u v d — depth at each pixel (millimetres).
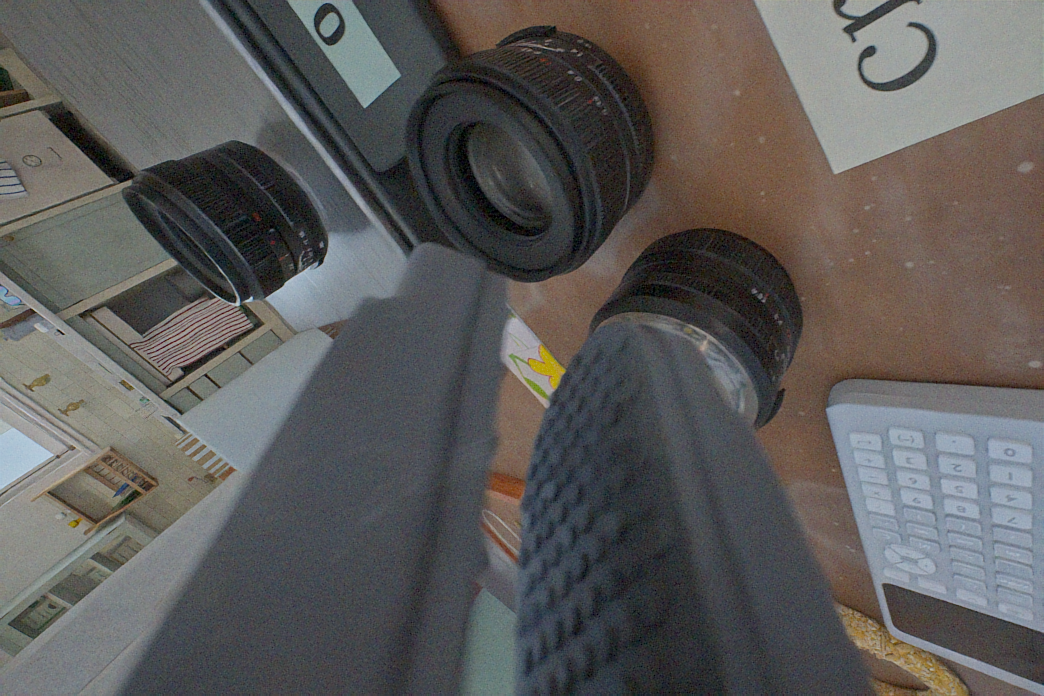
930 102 111
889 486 180
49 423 3036
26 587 2904
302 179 219
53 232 2781
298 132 197
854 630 277
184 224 183
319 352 433
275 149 217
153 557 1491
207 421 375
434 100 123
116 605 1427
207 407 383
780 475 237
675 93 142
